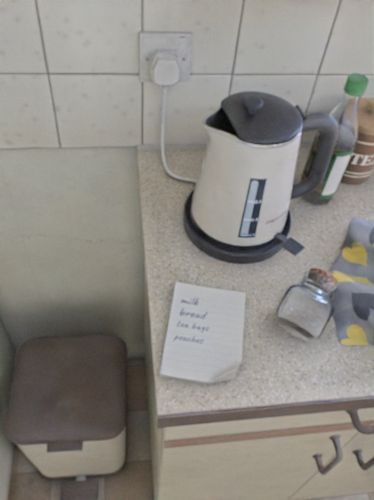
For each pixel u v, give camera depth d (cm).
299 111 65.5
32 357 116.3
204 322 67.0
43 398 109.9
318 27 77.3
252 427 75.1
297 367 64.3
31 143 88.2
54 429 106.1
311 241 79.3
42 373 113.8
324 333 68.0
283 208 71.5
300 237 79.7
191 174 87.8
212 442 78.0
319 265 76.1
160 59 74.5
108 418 108.4
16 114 83.1
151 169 87.9
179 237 77.7
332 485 117.3
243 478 100.7
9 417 107.4
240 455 86.8
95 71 78.6
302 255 77.2
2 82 78.2
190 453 82.1
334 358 65.6
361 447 92.5
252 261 74.7
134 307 137.0
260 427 75.6
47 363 115.5
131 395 152.7
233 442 80.1
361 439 88.0
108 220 107.6
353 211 84.6
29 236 108.7
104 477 136.6
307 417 74.5
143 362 160.4
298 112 65.1
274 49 79.4
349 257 77.2
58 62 76.7
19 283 121.8
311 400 61.5
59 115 84.3
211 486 102.9
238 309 68.8
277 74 83.3
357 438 87.2
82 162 93.9
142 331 148.2
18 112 82.9
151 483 136.5
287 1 73.5
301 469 100.6
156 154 90.8
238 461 89.8
